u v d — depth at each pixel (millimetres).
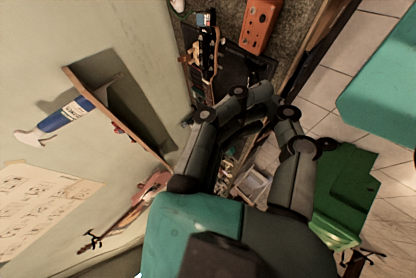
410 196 1144
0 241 693
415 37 176
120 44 559
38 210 739
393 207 1319
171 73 821
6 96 432
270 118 103
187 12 539
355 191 993
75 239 1126
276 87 481
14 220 680
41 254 953
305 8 302
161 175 1248
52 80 483
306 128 1423
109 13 484
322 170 1138
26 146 541
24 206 674
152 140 1068
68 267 1311
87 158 762
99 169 868
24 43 397
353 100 266
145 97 792
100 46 519
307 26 319
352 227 859
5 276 847
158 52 690
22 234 756
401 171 1069
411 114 224
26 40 396
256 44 387
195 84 863
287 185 68
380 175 1205
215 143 93
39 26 398
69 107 461
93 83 574
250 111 102
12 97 441
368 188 982
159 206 52
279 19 347
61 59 468
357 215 887
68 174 739
